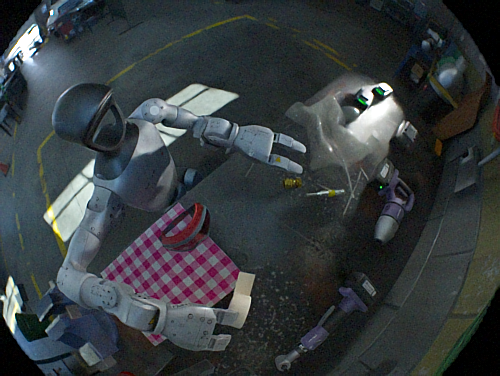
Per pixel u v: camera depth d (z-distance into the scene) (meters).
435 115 0.965
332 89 0.760
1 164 1.443
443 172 0.636
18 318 0.606
